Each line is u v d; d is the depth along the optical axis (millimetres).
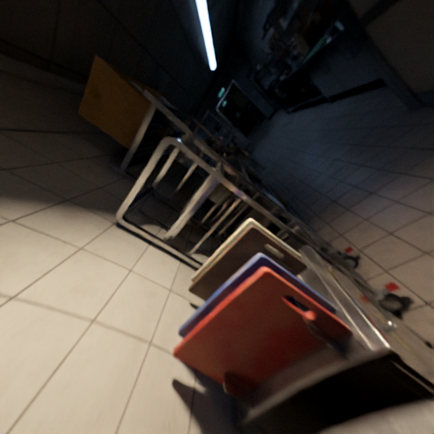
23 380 485
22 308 554
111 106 1149
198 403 644
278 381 608
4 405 458
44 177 897
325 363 537
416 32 1453
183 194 1698
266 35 5102
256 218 1435
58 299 601
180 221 904
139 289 754
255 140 7883
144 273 816
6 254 619
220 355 602
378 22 1548
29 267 621
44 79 1569
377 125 2156
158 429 556
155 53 2925
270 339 560
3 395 464
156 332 689
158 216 1184
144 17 2396
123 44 2306
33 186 833
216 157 1078
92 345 573
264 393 626
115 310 658
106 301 661
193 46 4001
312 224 1918
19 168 864
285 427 658
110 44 2157
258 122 10619
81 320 595
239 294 492
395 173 1607
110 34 2100
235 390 621
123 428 521
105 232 853
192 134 1125
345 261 1251
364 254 1377
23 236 674
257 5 4598
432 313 1027
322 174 2334
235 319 533
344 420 615
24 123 1106
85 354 556
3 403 459
